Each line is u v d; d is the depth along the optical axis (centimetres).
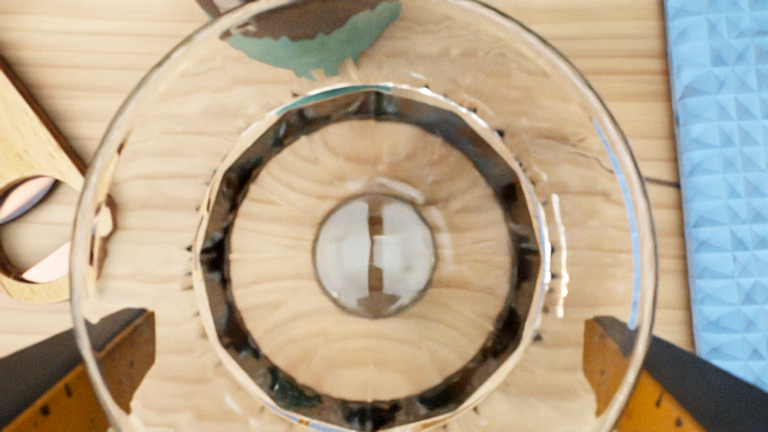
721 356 14.4
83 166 15.9
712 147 14.8
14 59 16.4
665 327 15.8
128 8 16.5
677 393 7.1
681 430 6.6
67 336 8.3
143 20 16.4
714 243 14.6
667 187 16.0
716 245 14.6
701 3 15.3
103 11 16.5
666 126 16.1
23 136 15.4
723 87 15.0
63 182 16.2
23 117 15.4
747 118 14.9
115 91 16.3
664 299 15.9
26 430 6.3
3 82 15.5
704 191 14.8
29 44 16.4
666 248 15.9
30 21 16.5
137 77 16.3
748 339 14.3
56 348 7.9
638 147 16.1
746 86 15.0
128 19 16.4
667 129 16.1
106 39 16.4
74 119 16.3
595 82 16.2
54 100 16.3
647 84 16.2
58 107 16.3
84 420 7.6
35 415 6.5
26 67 16.4
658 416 7.2
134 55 16.4
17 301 16.0
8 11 16.5
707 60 15.0
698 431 6.3
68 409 7.2
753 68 15.0
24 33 16.4
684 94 15.2
